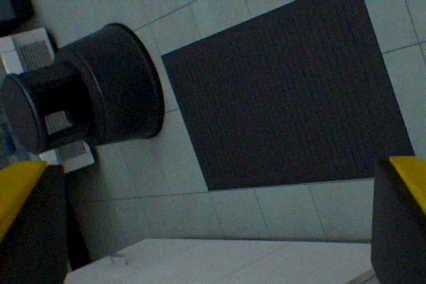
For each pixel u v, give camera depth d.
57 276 0.099
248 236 2.726
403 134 1.950
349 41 1.986
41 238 0.090
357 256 1.949
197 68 2.612
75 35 3.322
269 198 2.542
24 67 3.406
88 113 3.044
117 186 3.492
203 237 2.997
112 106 2.806
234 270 2.206
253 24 2.295
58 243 0.100
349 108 2.069
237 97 2.479
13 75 2.756
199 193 2.910
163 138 2.997
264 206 2.582
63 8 3.327
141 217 3.394
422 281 0.083
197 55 2.585
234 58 2.421
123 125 2.866
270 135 2.401
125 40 2.877
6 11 3.449
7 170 0.098
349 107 2.068
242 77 2.418
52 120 3.442
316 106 2.177
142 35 2.864
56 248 0.098
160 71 2.846
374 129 2.017
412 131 1.929
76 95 3.046
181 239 2.886
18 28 3.804
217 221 2.869
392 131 1.966
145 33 2.842
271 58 2.269
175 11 2.629
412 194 0.095
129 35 2.889
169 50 2.745
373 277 1.821
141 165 3.228
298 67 2.184
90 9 3.129
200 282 2.202
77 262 4.015
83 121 2.847
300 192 2.393
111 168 3.481
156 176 3.151
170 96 2.847
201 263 2.418
